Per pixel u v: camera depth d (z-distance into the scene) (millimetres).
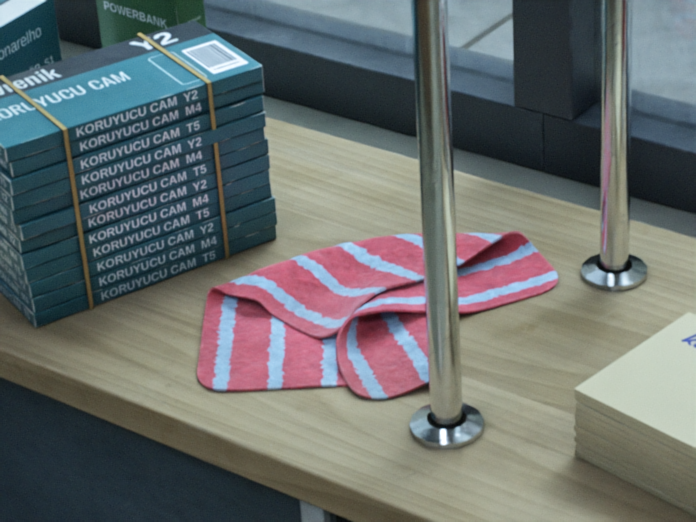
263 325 1254
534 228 1347
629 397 1091
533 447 1132
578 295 1269
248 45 1578
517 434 1143
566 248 1321
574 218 1355
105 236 1275
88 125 1233
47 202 1241
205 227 1316
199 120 1278
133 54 1314
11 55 1392
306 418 1170
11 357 1253
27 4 1405
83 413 1265
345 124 1543
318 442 1148
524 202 1378
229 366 1219
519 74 1424
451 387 1128
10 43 1388
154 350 1243
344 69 1527
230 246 1335
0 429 1333
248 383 1202
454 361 1121
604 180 1248
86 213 1258
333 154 1458
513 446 1134
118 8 1419
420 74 1030
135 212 1281
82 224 1263
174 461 1229
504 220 1358
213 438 1164
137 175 1270
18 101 1263
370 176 1425
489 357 1214
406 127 1515
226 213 1322
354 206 1388
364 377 1197
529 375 1195
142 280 1305
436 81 1029
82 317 1282
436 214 1070
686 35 2712
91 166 1245
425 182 1062
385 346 1223
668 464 1068
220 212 1320
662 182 1392
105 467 1278
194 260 1323
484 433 1146
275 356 1224
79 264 1273
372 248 1310
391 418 1165
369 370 1203
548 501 1088
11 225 1246
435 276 1091
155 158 1269
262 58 1575
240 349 1233
